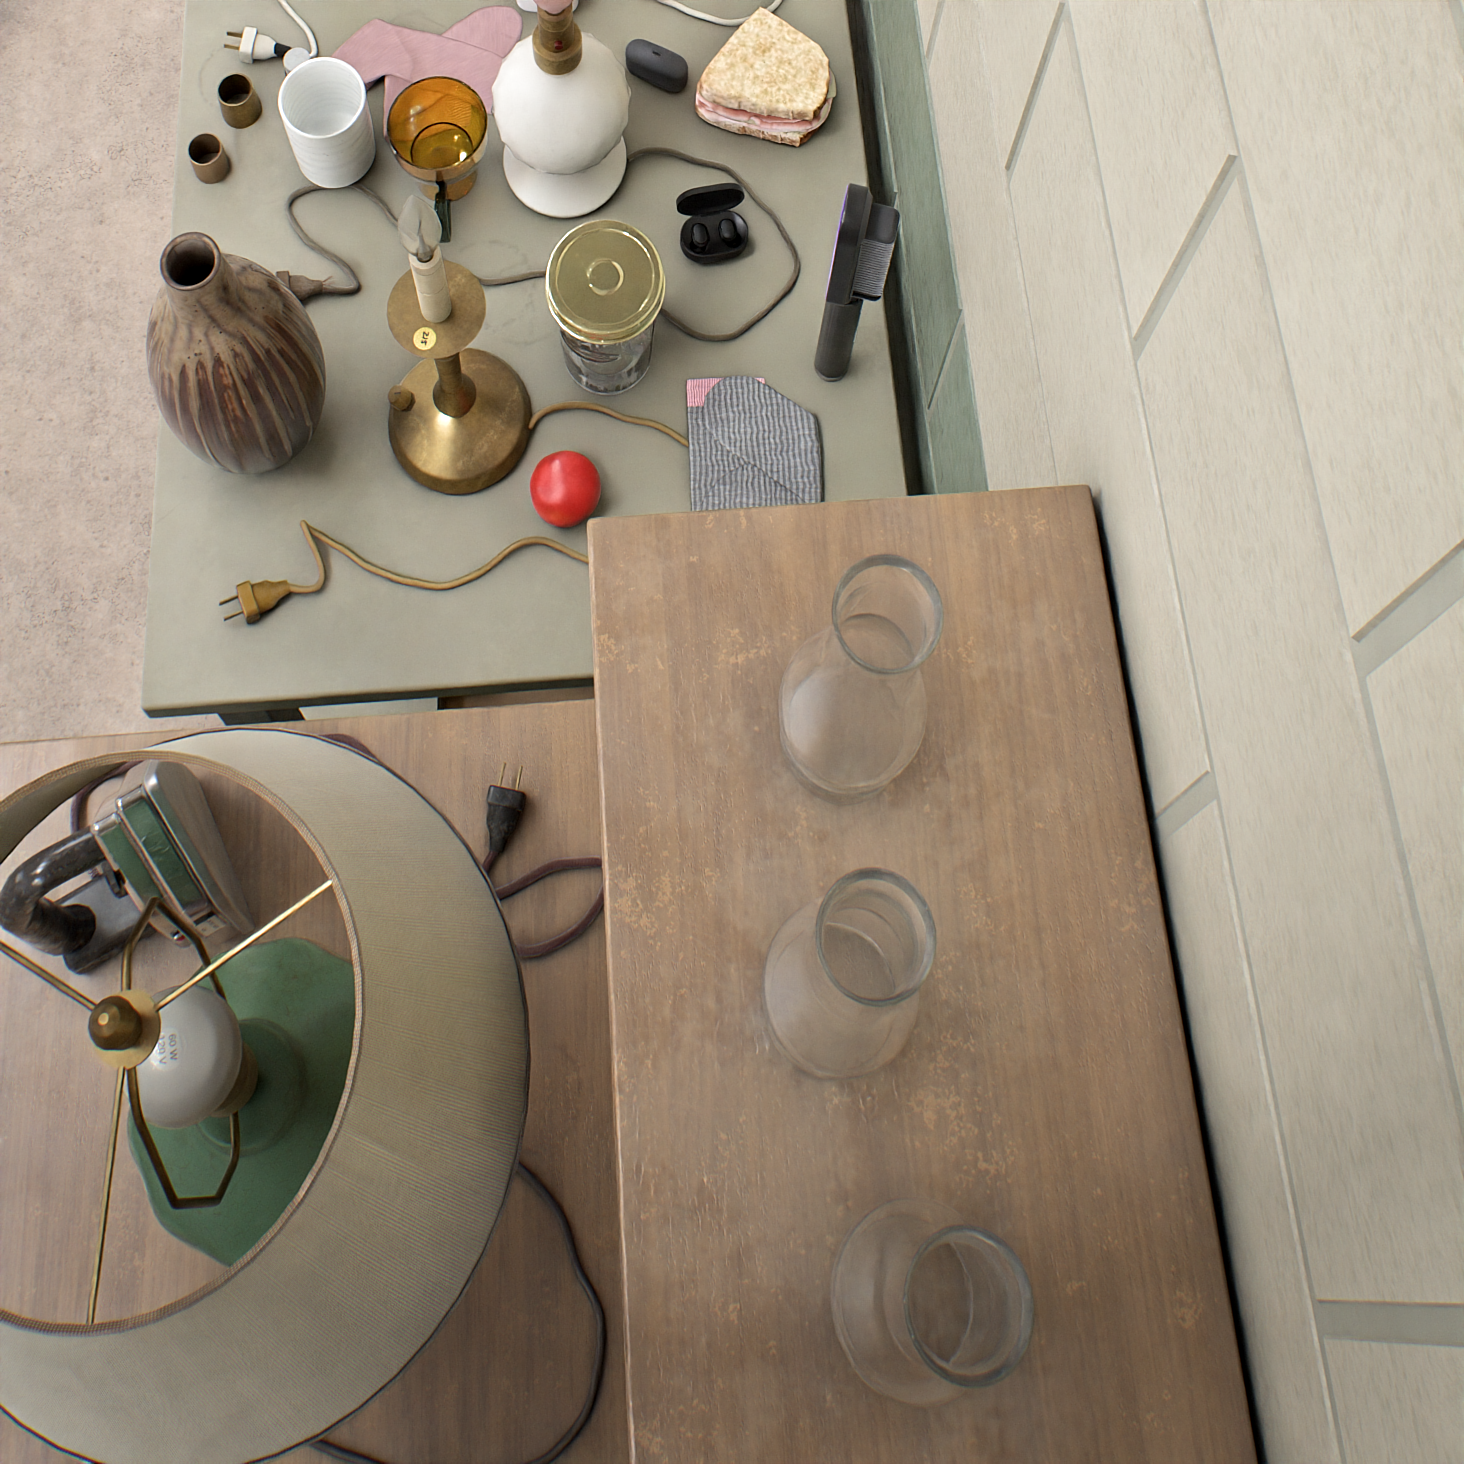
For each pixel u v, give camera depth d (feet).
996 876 3.181
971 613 3.385
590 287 4.997
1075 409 3.660
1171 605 3.100
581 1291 4.086
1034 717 3.303
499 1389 4.001
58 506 7.905
